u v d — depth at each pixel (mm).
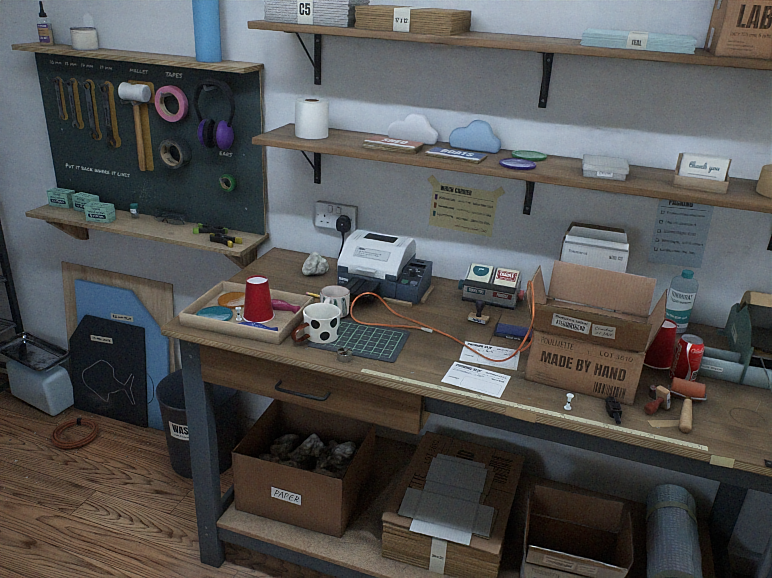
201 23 2038
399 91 2027
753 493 2166
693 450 1436
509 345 1809
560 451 2344
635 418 1530
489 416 1626
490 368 1697
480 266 2049
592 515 1966
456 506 2025
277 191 2305
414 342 1800
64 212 2476
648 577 1896
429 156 1861
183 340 1846
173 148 2339
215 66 2058
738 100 1743
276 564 2224
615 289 1694
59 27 2332
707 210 1872
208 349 1811
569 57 1835
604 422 1510
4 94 2528
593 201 1967
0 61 2474
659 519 2035
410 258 2095
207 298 1931
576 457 2332
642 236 1960
